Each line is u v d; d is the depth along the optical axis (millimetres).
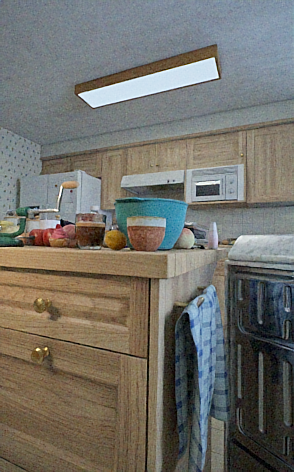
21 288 618
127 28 1649
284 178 2416
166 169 2902
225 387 687
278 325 739
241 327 847
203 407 534
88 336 524
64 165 3519
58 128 3117
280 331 734
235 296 862
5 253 600
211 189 2609
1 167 3110
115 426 494
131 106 2585
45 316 576
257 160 2523
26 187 3160
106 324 516
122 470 478
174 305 552
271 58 1886
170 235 658
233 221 2886
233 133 2626
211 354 643
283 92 2299
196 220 3057
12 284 623
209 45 1775
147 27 1638
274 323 749
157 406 458
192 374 589
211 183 2612
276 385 736
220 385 683
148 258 453
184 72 1945
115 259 480
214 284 2357
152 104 2540
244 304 832
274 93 2317
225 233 2914
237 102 2474
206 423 583
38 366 584
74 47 1818
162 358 481
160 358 471
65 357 545
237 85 2212
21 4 1497
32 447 568
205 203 2614
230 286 897
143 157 3030
